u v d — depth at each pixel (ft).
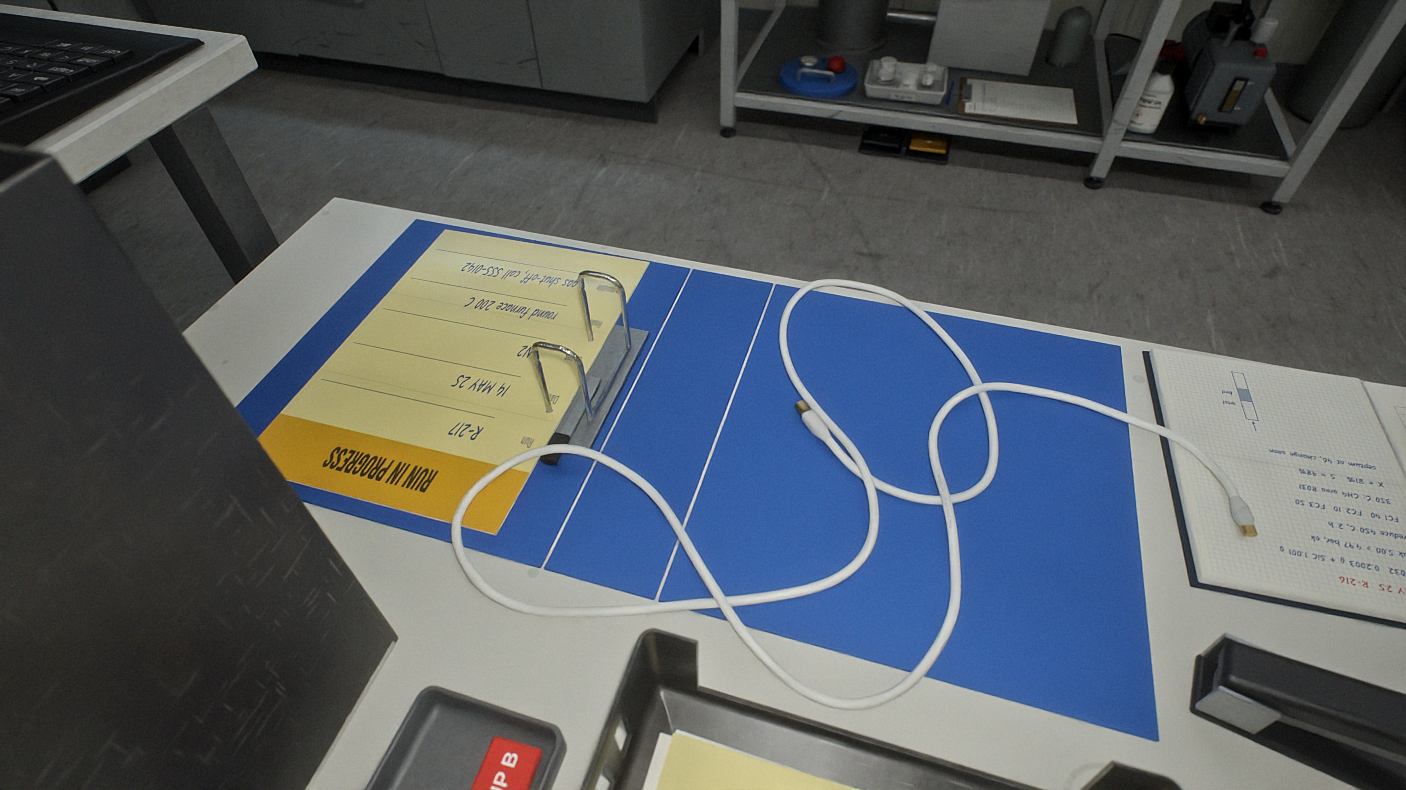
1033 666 1.410
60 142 1.769
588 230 6.515
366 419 1.837
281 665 1.158
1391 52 6.865
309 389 1.915
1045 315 5.680
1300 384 1.851
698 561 1.538
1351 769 1.268
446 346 2.005
